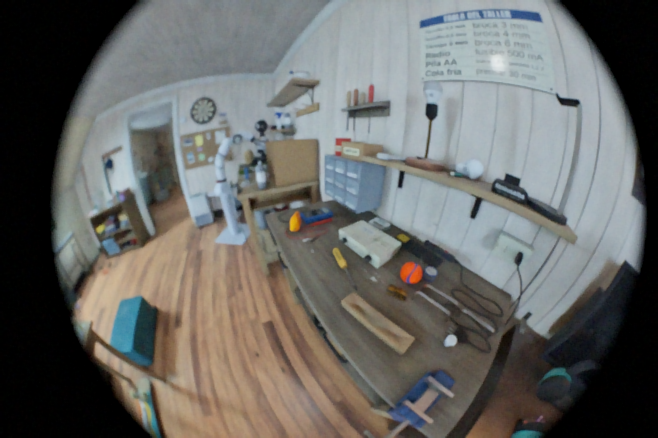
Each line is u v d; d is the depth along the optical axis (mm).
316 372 646
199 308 827
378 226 682
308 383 575
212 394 319
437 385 142
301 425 328
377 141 700
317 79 964
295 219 614
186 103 1228
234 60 1095
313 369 662
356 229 601
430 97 349
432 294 386
